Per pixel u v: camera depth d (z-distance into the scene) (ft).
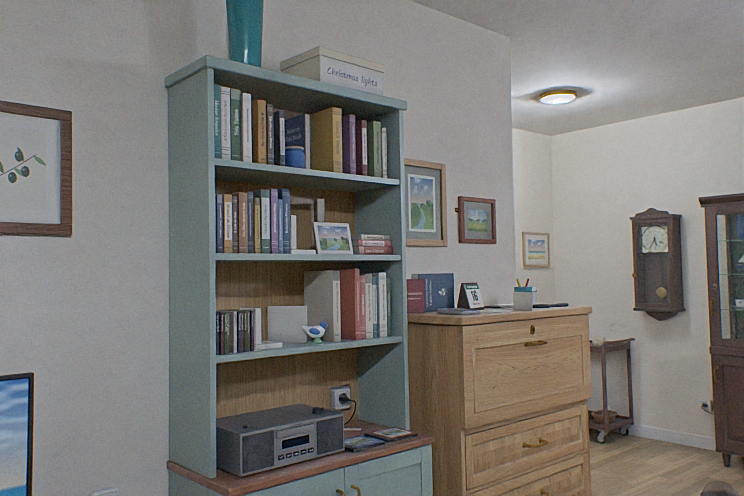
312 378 7.967
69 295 6.232
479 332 7.935
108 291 6.471
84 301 6.319
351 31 8.735
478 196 10.355
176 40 7.070
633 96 15.010
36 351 6.027
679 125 16.404
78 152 6.346
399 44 9.327
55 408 6.113
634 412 17.149
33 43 6.134
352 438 7.321
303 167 7.201
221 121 6.501
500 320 8.149
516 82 13.682
